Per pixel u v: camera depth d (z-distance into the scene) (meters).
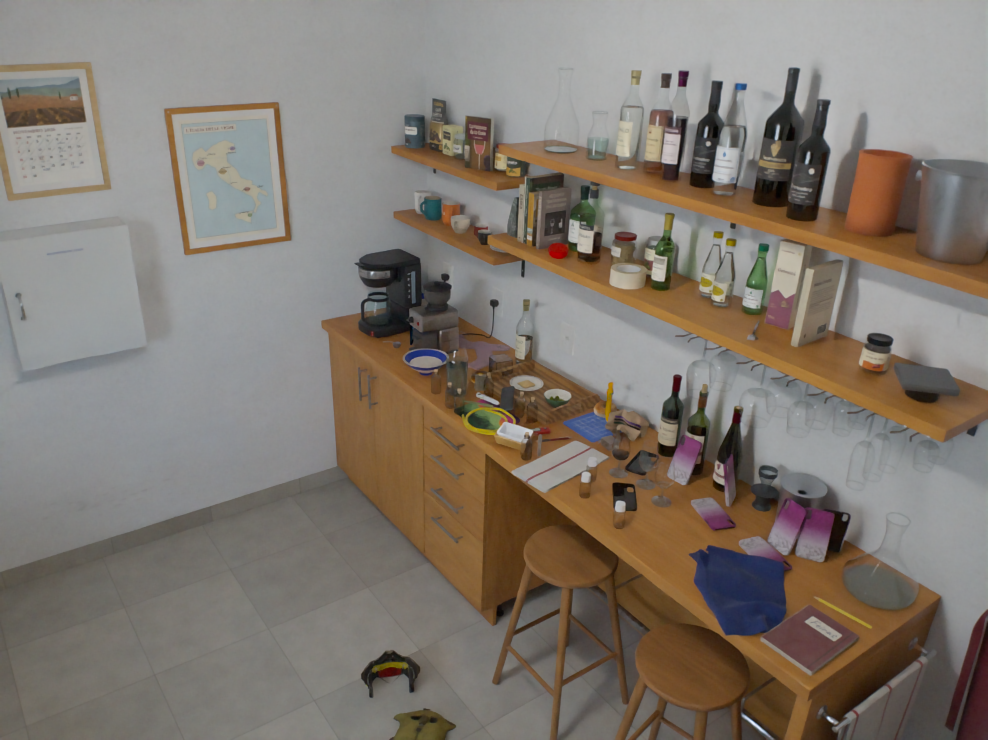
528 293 3.512
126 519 3.735
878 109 2.093
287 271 3.730
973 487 2.126
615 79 2.811
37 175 2.995
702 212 2.304
